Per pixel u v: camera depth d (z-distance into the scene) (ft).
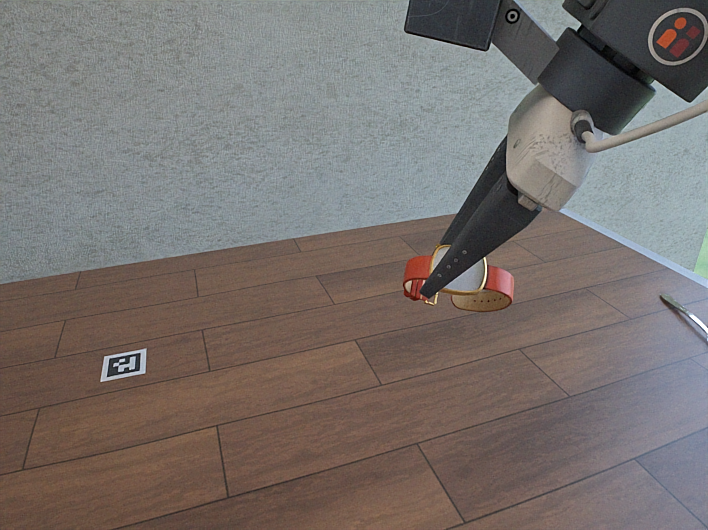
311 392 1.796
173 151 3.245
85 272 2.652
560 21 3.815
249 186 3.525
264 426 1.649
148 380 1.861
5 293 2.459
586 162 0.827
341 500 1.392
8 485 1.430
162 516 1.347
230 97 3.226
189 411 1.714
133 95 3.022
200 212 3.481
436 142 3.893
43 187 3.059
